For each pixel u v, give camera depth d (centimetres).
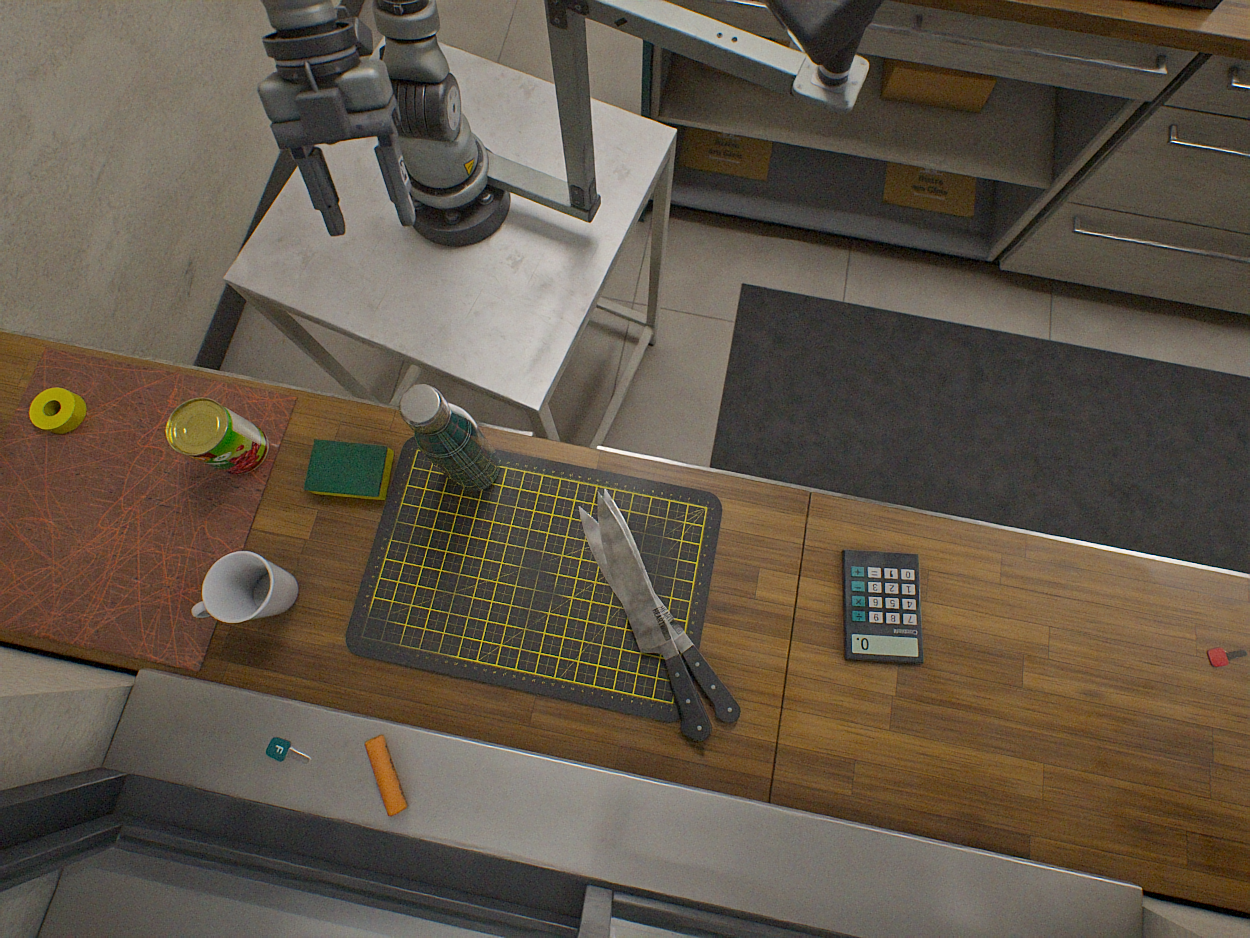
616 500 97.0
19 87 129.1
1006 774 88.1
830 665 91.5
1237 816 87.1
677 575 94.2
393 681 90.4
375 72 56.4
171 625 91.7
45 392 98.0
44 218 138.9
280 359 200.9
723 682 90.8
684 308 206.7
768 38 165.9
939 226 203.0
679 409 198.0
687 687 87.4
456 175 102.6
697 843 81.1
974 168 171.9
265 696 85.1
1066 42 131.2
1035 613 93.6
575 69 79.4
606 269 112.7
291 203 115.5
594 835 81.2
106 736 82.8
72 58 138.2
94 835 73.8
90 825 75.7
